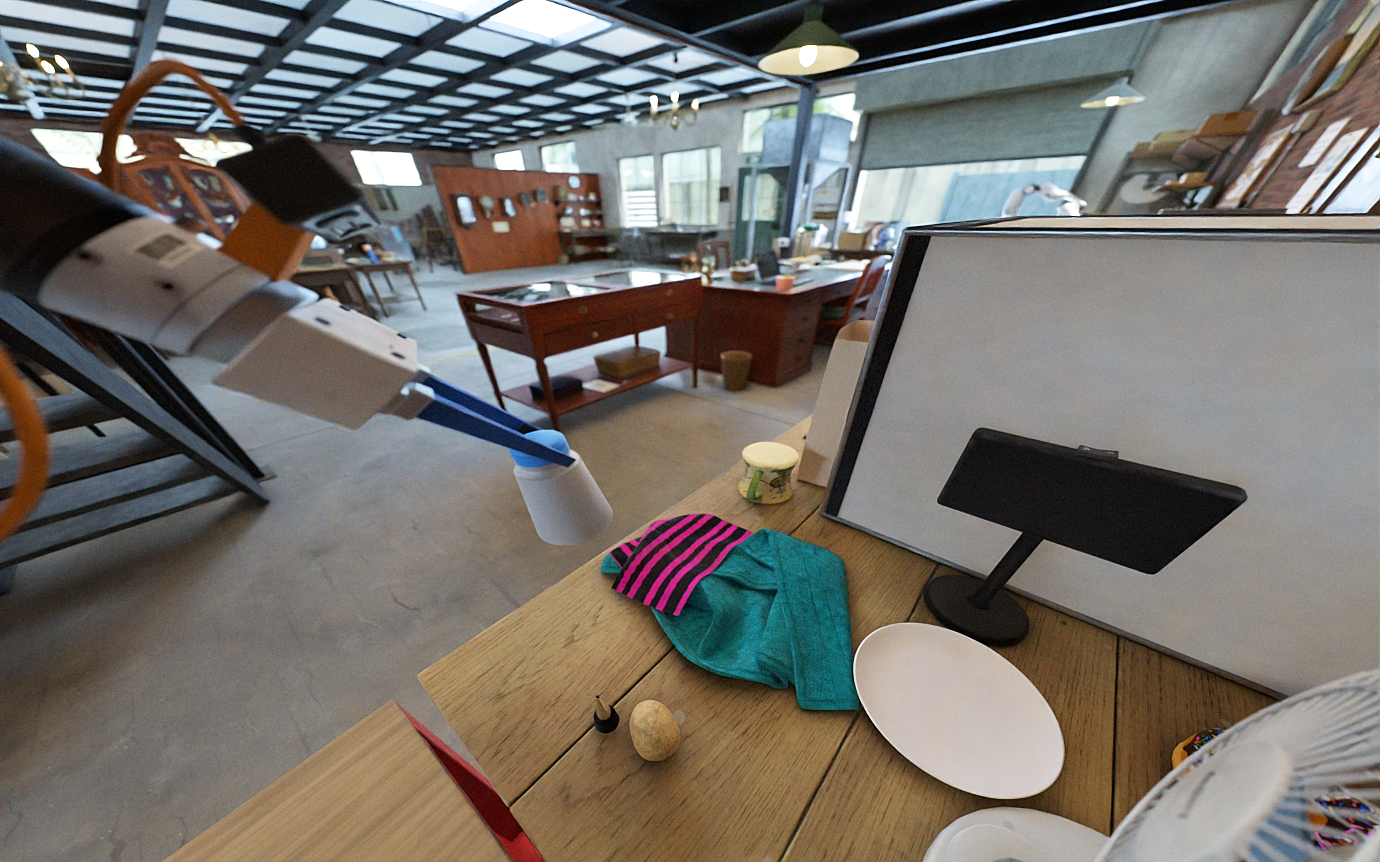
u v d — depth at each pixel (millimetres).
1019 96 5061
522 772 362
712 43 2627
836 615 479
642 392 2751
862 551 588
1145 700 406
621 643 469
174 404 1522
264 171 141
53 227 147
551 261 9752
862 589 530
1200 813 157
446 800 355
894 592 525
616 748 377
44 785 880
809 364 3029
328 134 9140
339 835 336
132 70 5104
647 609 508
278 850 329
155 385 1470
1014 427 430
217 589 1340
